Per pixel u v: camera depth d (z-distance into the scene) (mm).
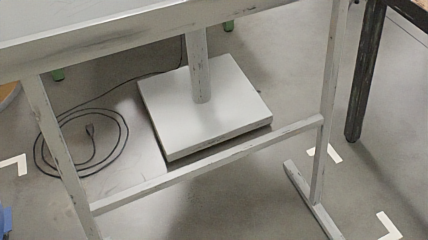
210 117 1587
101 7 751
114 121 1666
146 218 1347
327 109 1097
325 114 1105
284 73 1881
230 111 1611
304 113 1694
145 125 1649
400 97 1761
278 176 1466
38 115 726
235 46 2034
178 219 1344
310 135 1606
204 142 1505
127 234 1306
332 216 1349
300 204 1382
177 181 985
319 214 1319
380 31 1295
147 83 1734
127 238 1296
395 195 1406
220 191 1421
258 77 1861
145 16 640
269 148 1559
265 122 1599
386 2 1193
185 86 1719
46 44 595
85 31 609
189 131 1535
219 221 1338
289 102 1742
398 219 1340
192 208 1373
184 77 1762
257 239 1292
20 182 1453
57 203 1390
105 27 620
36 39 579
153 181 968
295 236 1298
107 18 749
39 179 1462
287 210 1366
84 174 1476
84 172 1483
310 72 1885
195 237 1298
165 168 1494
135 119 1674
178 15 673
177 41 2067
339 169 1487
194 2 664
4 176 1472
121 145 1574
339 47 988
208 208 1373
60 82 1843
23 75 628
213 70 1795
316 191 1299
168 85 1724
